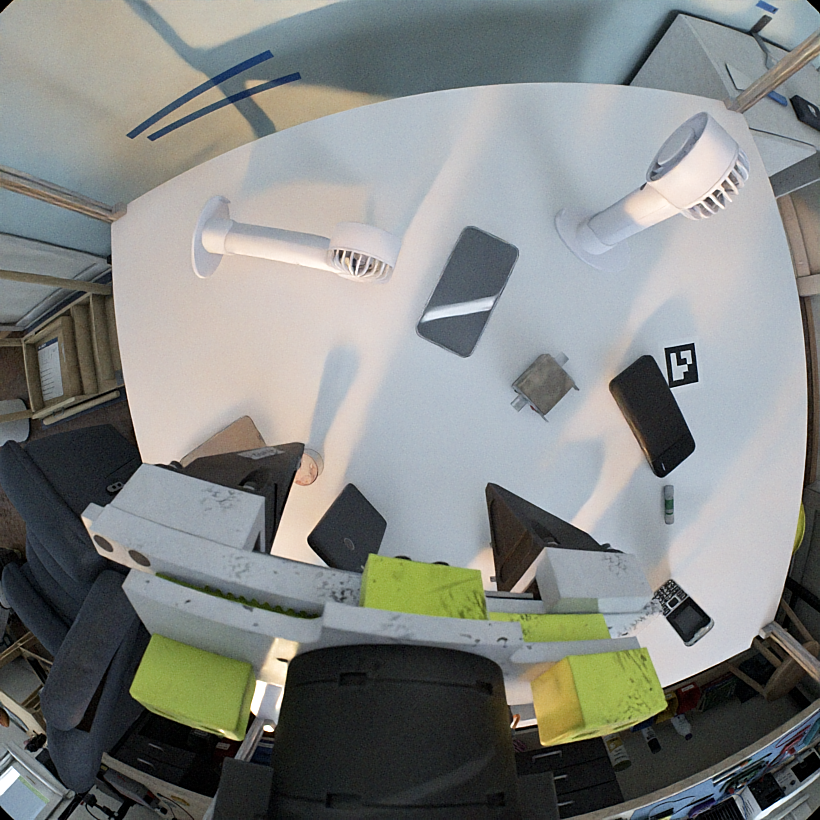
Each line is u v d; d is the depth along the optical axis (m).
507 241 0.374
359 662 0.063
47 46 0.204
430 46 0.551
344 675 0.062
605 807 0.579
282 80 0.572
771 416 0.367
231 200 0.390
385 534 0.430
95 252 0.969
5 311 1.078
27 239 0.667
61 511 0.754
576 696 0.064
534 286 0.378
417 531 0.426
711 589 0.407
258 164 0.381
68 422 1.377
